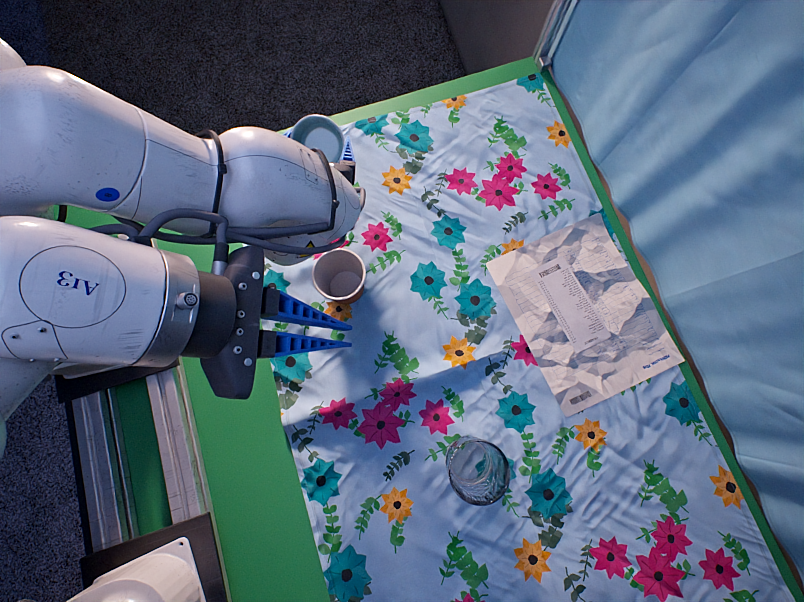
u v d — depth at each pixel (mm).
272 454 641
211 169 322
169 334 250
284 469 636
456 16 1701
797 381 508
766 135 454
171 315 247
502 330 678
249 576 605
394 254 708
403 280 698
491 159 745
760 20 426
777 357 523
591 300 685
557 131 756
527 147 749
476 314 684
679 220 598
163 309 244
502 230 716
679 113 548
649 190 640
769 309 509
